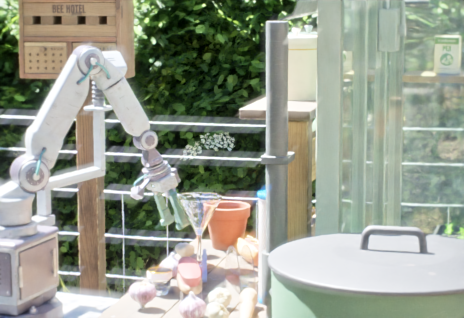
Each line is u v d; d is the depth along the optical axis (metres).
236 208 3.052
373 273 1.752
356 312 1.704
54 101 2.676
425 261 1.806
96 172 3.075
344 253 1.863
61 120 2.689
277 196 2.144
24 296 2.620
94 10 3.526
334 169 2.183
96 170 3.073
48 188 2.884
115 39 3.519
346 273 1.758
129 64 3.603
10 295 2.601
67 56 3.565
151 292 2.423
